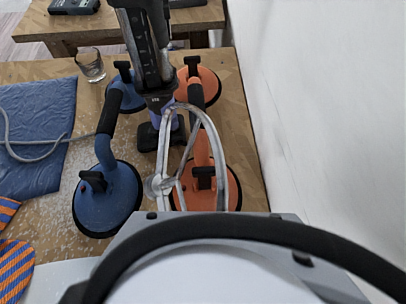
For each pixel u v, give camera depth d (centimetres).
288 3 28.5
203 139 41.6
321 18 21.5
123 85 51.1
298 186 29.4
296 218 14.3
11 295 39.4
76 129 55.0
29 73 66.9
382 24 14.9
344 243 7.8
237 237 7.7
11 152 52.1
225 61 63.5
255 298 6.2
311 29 23.4
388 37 14.5
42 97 61.2
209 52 66.0
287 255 11.0
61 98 60.5
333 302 9.6
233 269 6.9
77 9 76.1
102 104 58.6
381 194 16.6
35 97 61.3
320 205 24.5
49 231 43.4
